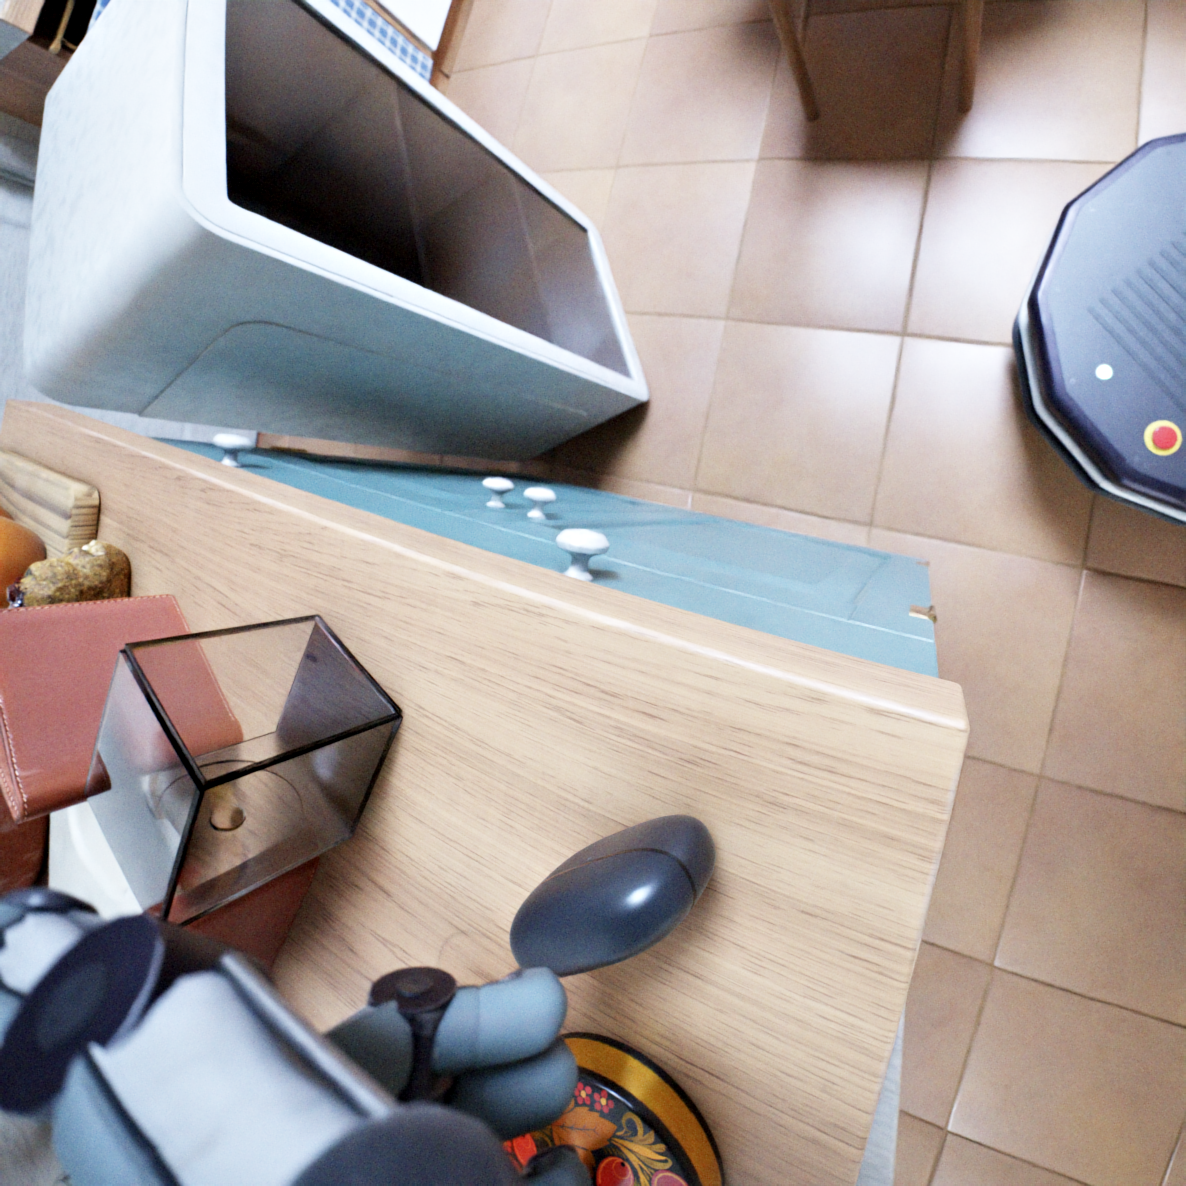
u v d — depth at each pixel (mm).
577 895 133
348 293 544
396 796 215
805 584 475
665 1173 145
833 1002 152
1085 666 899
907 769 152
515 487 852
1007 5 1029
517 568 232
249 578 261
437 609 214
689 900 133
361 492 489
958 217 1032
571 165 1357
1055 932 870
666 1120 153
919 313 1042
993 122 1022
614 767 182
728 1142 157
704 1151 153
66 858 286
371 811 219
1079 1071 830
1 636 208
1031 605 936
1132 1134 790
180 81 418
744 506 1125
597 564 387
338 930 223
